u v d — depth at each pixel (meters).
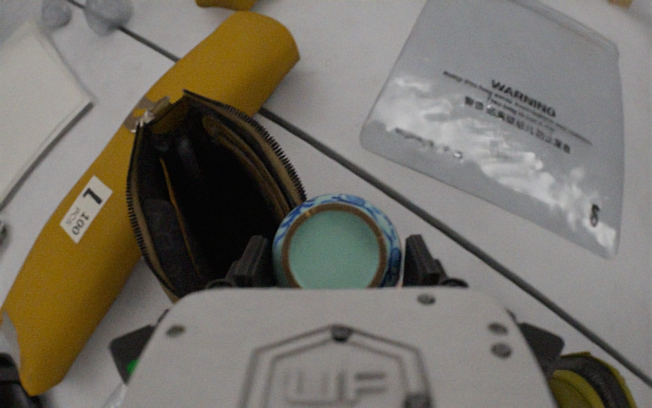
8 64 0.583
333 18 0.568
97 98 0.531
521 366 0.075
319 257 0.164
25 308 0.324
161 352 0.083
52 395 0.362
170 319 0.096
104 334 0.396
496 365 0.076
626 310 0.383
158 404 0.066
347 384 0.072
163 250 0.278
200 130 0.351
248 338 0.088
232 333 0.090
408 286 0.169
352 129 0.487
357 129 0.487
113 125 0.507
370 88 0.511
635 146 0.474
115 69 0.552
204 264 0.326
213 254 0.415
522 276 0.411
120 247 0.367
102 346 0.391
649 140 0.479
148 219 0.284
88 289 0.349
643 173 0.456
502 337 0.085
